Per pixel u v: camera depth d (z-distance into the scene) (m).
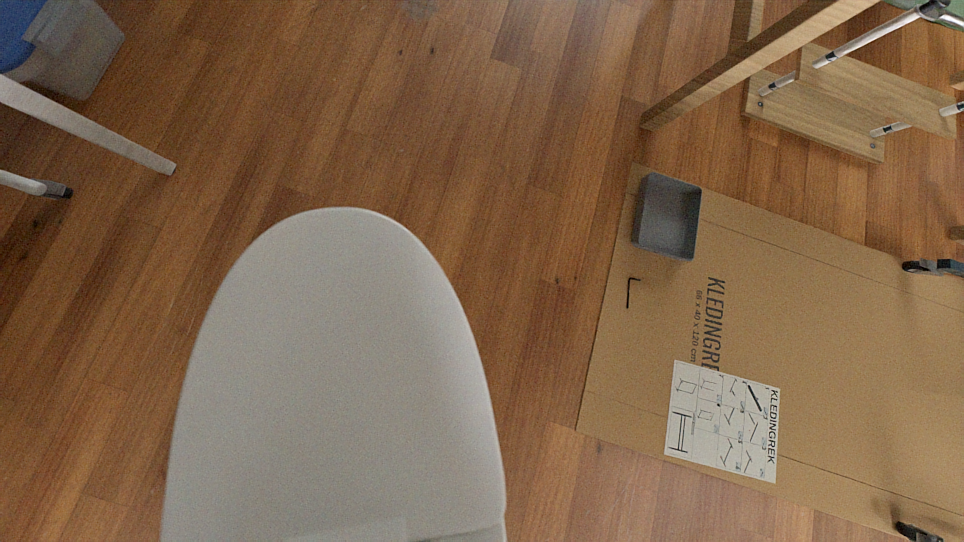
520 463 0.809
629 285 0.912
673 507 0.826
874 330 0.967
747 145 1.044
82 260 0.794
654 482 0.832
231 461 0.387
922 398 0.943
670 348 0.896
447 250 0.887
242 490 0.383
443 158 0.934
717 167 1.019
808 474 0.871
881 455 0.900
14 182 0.715
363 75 0.956
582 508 0.805
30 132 0.836
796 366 0.922
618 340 0.885
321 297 0.430
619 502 0.816
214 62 0.918
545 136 0.979
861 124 1.083
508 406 0.831
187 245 0.824
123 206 0.826
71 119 0.580
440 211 0.905
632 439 0.842
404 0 1.016
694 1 1.130
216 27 0.938
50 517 0.699
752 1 0.754
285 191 0.873
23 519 0.693
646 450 0.841
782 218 1.004
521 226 0.921
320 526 0.384
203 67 0.912
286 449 0.395
